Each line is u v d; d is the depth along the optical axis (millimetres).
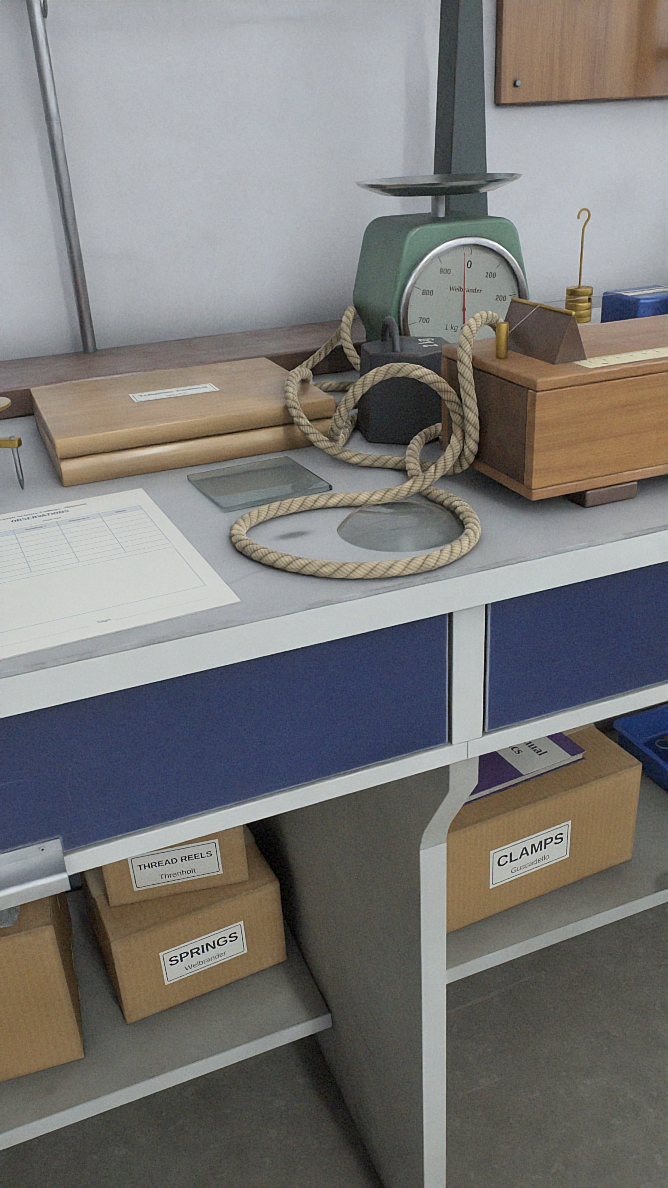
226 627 490
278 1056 1180
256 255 1062
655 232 1241
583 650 617
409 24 1026
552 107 1122
